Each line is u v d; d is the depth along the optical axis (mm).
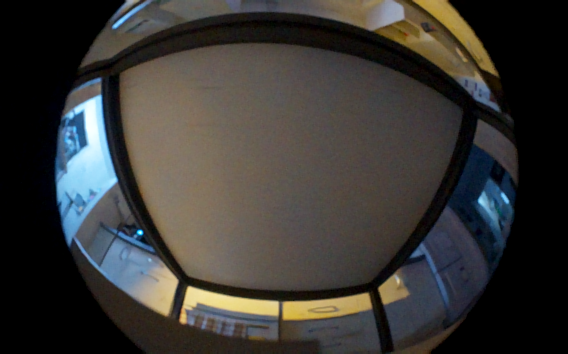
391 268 562
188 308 613
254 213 413
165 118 290
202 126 305
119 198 1210
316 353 52
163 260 498
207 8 844
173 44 181
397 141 326
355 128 314
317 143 329
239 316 659
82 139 1702
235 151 333
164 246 492
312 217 423
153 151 324
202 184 370
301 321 691
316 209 410
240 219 424
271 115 301
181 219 430
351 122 308
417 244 476
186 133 310
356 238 478
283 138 323
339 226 445
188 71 249
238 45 235
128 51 161
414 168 361
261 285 635
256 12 172
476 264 593
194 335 52
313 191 384
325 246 488
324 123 310
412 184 386
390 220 449
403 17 615
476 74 644
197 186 373
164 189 378
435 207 401
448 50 653
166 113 285
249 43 234
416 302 675
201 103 283
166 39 180
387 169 360
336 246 492
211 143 323
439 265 860
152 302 555
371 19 1044
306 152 338
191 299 674
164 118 289
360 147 333
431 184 390
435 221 411
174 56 228
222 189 377
